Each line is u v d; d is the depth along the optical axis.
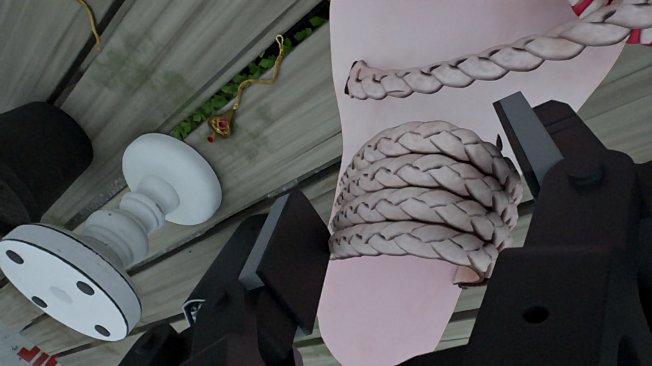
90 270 0.295
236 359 0.069
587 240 0.054
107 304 0.309
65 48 0.380
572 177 0.063
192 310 0.383
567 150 0.079
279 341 0.095
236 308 0.086
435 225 0.094
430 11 0.131
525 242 0.059
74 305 0.332
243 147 0.380
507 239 0.105
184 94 0.365
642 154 0.267
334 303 0.187
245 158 0.388
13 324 0.954
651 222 0.058
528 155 0.077
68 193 0.530
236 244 0.399
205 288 0.362
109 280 0.302
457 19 0.130
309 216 0.126
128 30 0.344
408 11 0.133
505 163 0.100
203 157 0.406
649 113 0.251
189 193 0.404
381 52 0.141
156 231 0.514
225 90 0.929
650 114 0.251
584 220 0.057
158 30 0.334
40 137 0.402
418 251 0.093
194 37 0.327
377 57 0.142
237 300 0.089
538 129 0.082
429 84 0.115
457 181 0.095
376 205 0.103
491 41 0.131
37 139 0.399
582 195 0.061
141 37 0.344
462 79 0.109
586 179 0.062
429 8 0.131
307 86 0.319
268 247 0.103
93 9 0.343
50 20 0.366
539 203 0.064
